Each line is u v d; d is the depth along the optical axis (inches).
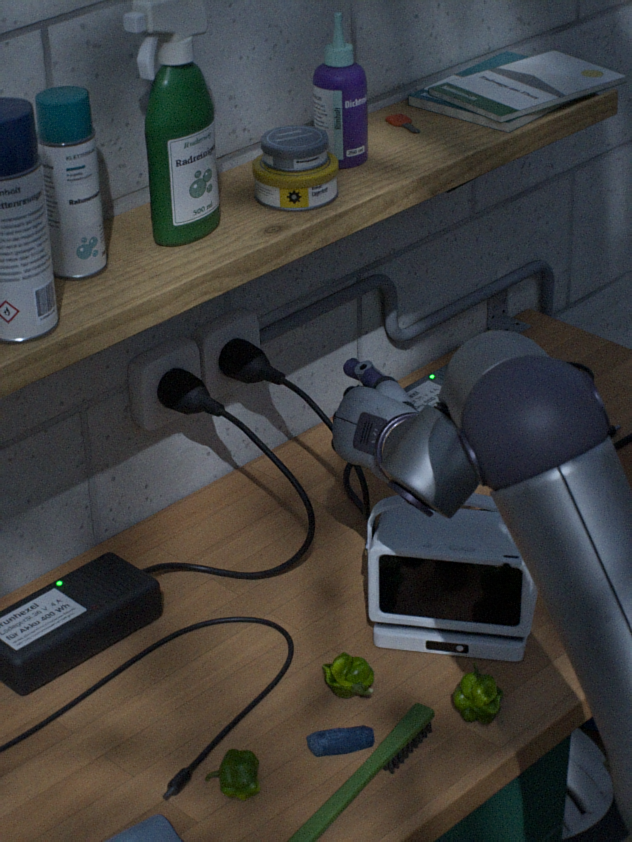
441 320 82.74
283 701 63.24
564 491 43.50
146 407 70.46
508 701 62.74
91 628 64.80
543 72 76.59
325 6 70.75
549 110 74.45
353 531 72.32
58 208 60.60
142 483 73.15
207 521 73.31
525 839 64.70
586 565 43.63
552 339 85.76
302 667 64.87
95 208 61.09
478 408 44.17
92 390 69.17
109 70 63.87
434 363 84.09
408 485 54.92
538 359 44.46
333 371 79.57
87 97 59.24
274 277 74.47
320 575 69.78
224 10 66.86
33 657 63.15
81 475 70.40
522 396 43.52
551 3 81.52
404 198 67.52
